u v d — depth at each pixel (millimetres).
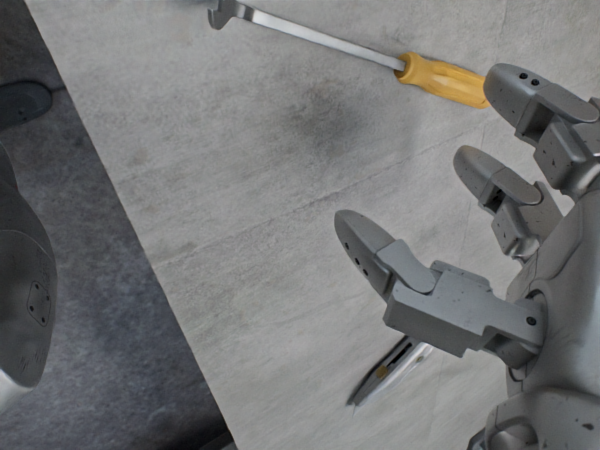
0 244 395
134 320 1246
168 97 189
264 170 236
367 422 499
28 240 422
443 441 715
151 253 226
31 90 809
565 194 188
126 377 1345
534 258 189
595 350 134
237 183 231
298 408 395
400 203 317
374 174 285
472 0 252
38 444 1296
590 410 123
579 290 142
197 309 264
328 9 207
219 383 314
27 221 450
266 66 206
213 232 240
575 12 309
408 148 290
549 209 223
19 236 415
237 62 197
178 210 221
